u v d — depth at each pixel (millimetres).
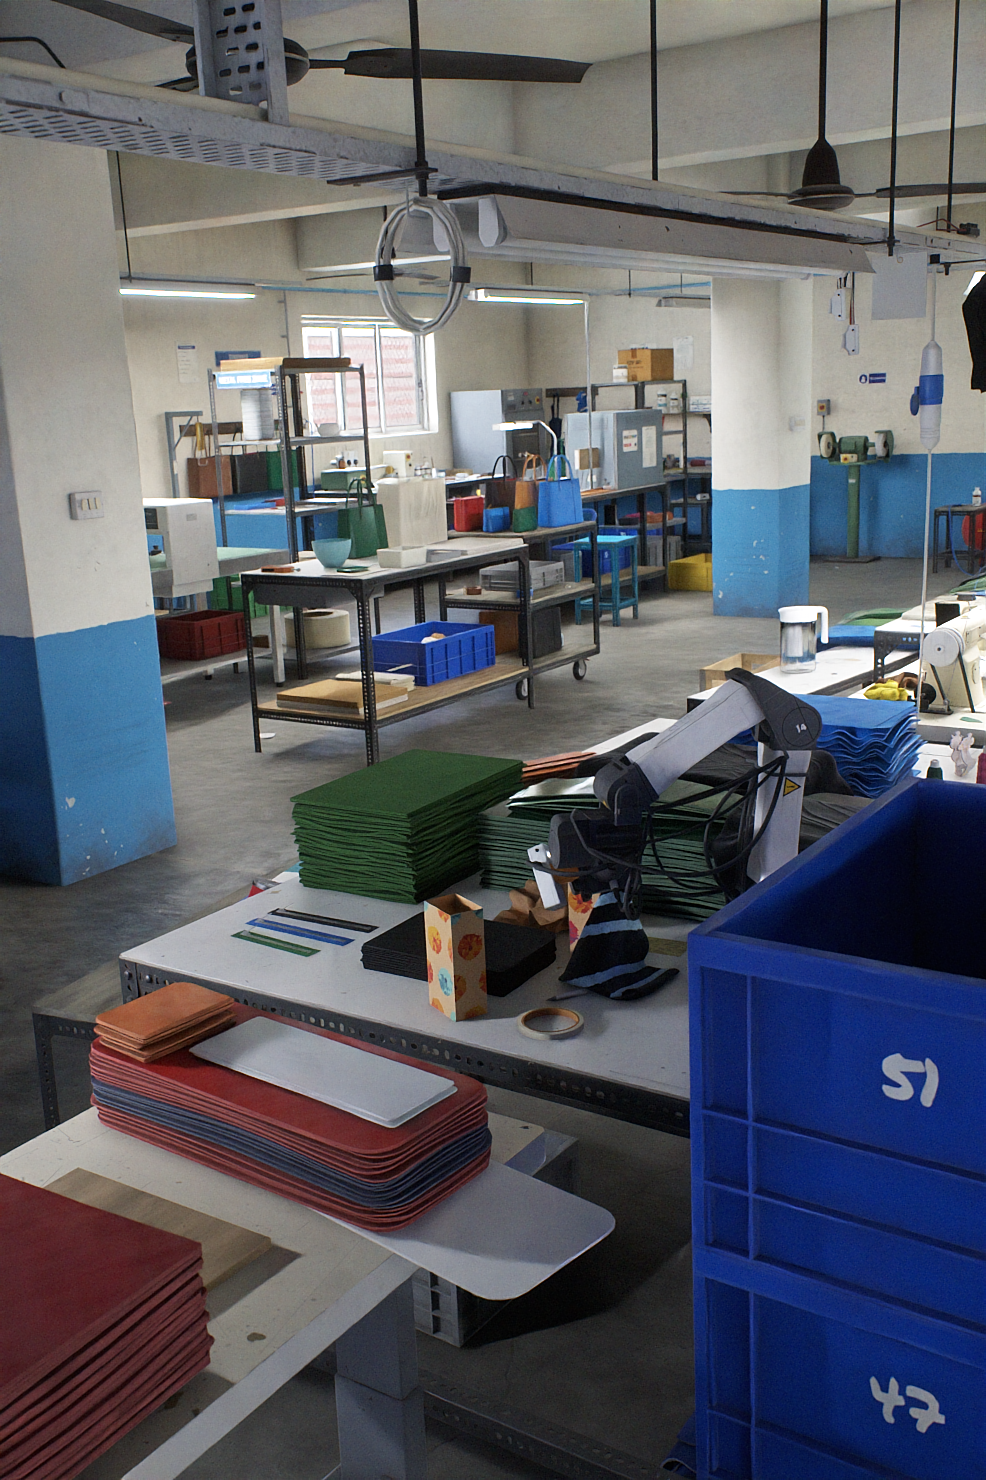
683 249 2231
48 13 4495
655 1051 1985
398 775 2798
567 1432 2144
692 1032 1350
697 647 9250
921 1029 1239
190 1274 1333
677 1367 2536
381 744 7069
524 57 2606
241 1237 1573
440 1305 2623
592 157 6990
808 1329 1368
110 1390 1260
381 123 6368
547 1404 2459
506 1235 1571
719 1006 1344
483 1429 2191
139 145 1488
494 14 5921
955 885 1792
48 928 4782
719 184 9036
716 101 6605
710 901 2437
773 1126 1327
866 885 1669
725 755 2950
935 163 9114
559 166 2030
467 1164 1672
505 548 7385
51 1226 1380
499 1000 2174
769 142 6515
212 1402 1339
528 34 6280
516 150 7202
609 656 9078
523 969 2233
